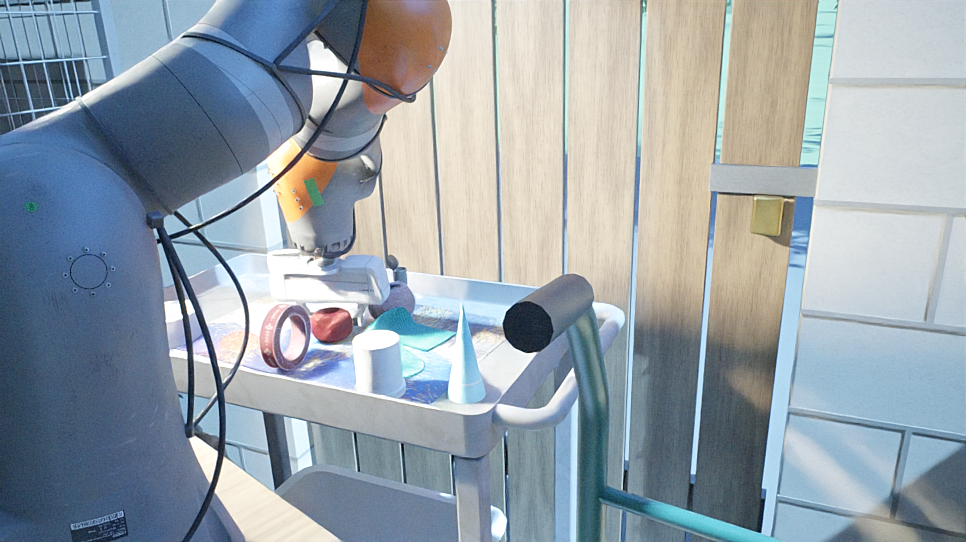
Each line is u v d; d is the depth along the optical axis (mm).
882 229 1189
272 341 1068
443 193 1562
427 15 748
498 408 914
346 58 782
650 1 1267
